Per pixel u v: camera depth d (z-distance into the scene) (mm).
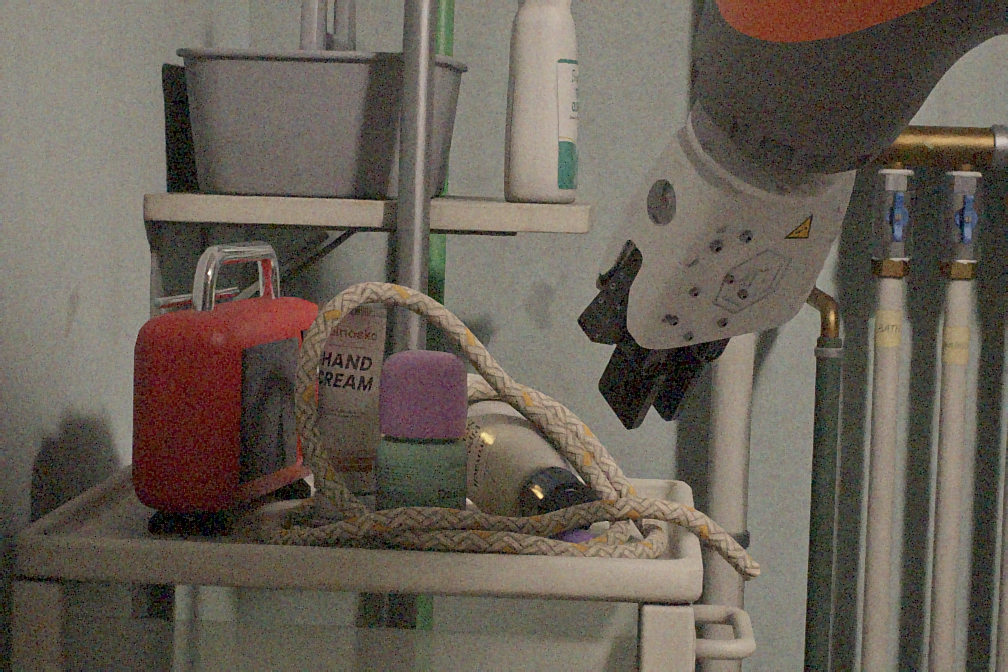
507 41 2031
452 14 1996
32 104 1329
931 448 2038
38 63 1339
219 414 1276
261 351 1310
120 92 1551
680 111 2027
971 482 2039
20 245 1313
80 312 1461
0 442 1286
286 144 1659
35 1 1328
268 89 1652
